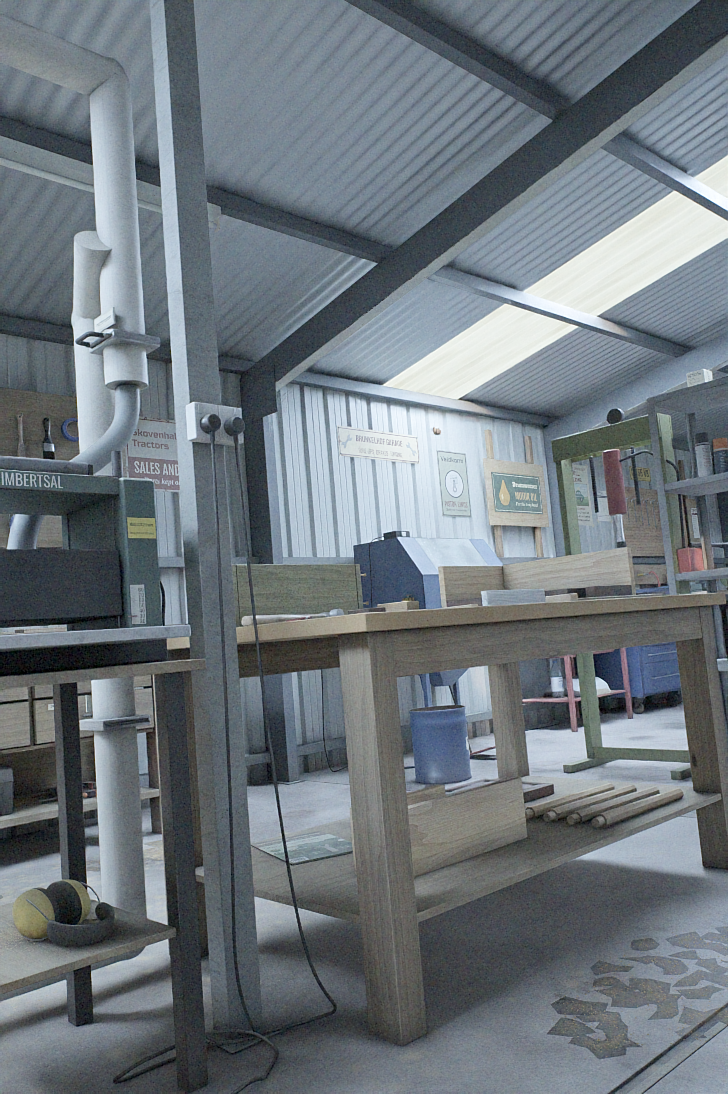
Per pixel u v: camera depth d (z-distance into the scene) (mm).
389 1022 1655
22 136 3101
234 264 4267
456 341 5566
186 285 1878
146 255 4031
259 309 4688
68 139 3222
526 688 6646
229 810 1722
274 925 2401
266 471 4990
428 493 6189
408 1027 1647
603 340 6026
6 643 1285
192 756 2252
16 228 3679
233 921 1706
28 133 3118
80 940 1492
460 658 1886
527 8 3129
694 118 3936
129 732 2118
